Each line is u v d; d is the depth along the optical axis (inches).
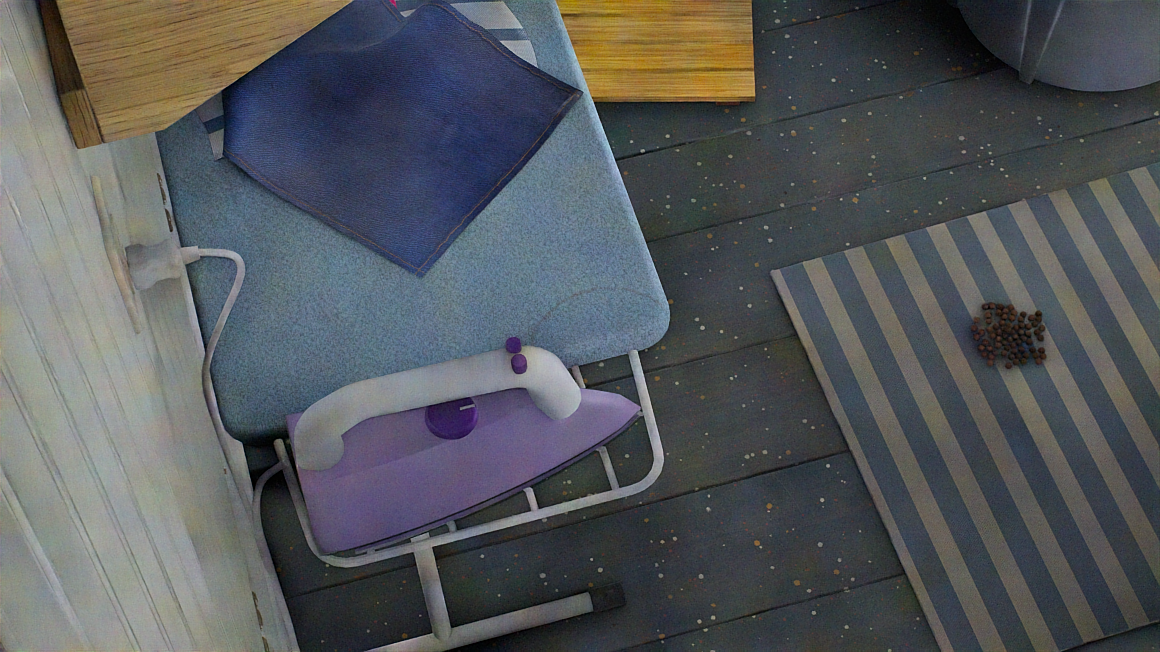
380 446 66.29
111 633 38.47
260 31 56.71
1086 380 109.65
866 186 116.84
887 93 120.25
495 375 64.77
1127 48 115.88
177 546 59.57
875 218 115.68
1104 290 112.55
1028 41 116.85
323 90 75.50
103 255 59.56
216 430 73.45
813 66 121.38
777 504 106.57
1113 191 115.94
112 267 61.53
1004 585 103.61
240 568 92.68
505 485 68.02
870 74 120.98
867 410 108.97
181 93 57.83
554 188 74.20
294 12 56.48
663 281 113.79
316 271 72.56
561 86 76.50
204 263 72.83
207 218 73.83
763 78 120.99
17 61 48.50
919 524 105.46
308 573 105.08
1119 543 104.68
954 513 105.74
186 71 57.18
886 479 106.83
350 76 75.25
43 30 58.54
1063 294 112.47
